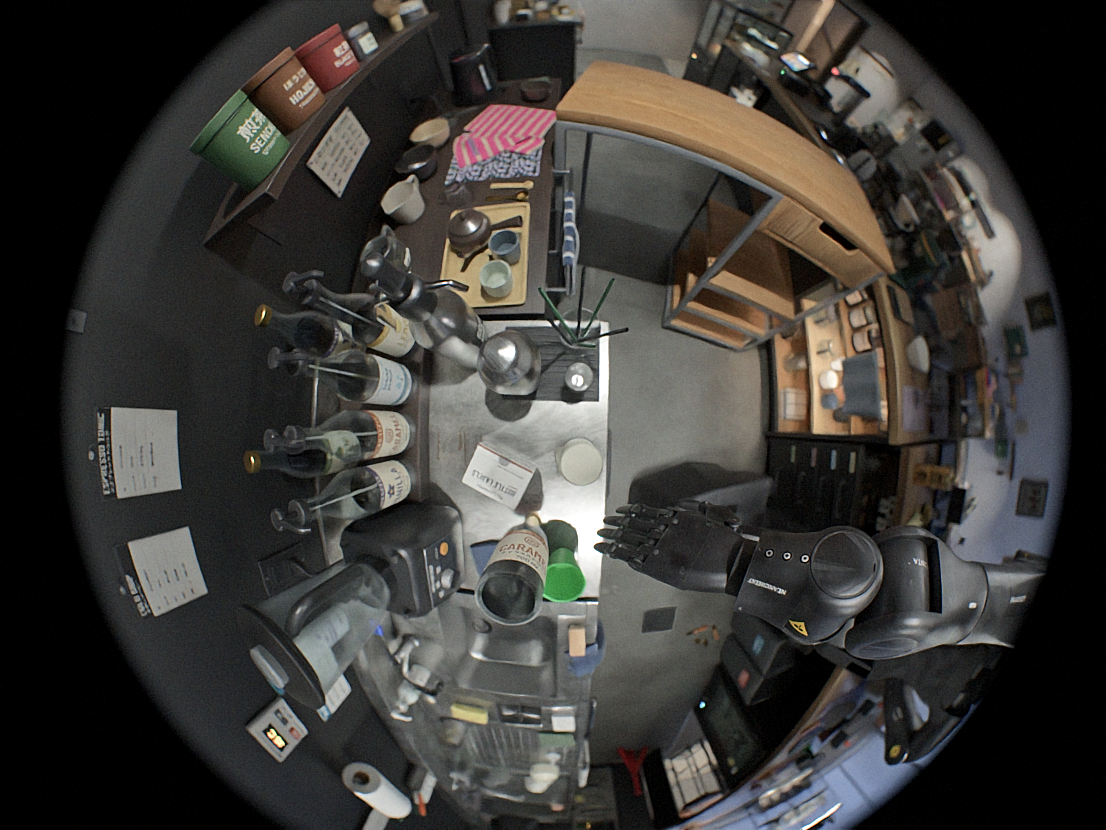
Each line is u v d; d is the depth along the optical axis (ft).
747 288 2.986
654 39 4.178
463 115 1.931
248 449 0.906
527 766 1.702
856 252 1.469
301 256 1.141
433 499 1.811
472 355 1.560
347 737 0.771
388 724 1.245
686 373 4.637
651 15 2.975
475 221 1.596
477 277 1.839
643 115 1.328
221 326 0.673
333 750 0.553
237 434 0.832
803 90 1.633
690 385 4.631
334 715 0.814
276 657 0.367
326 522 1.459
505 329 1.835
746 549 0.636
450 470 1.817
